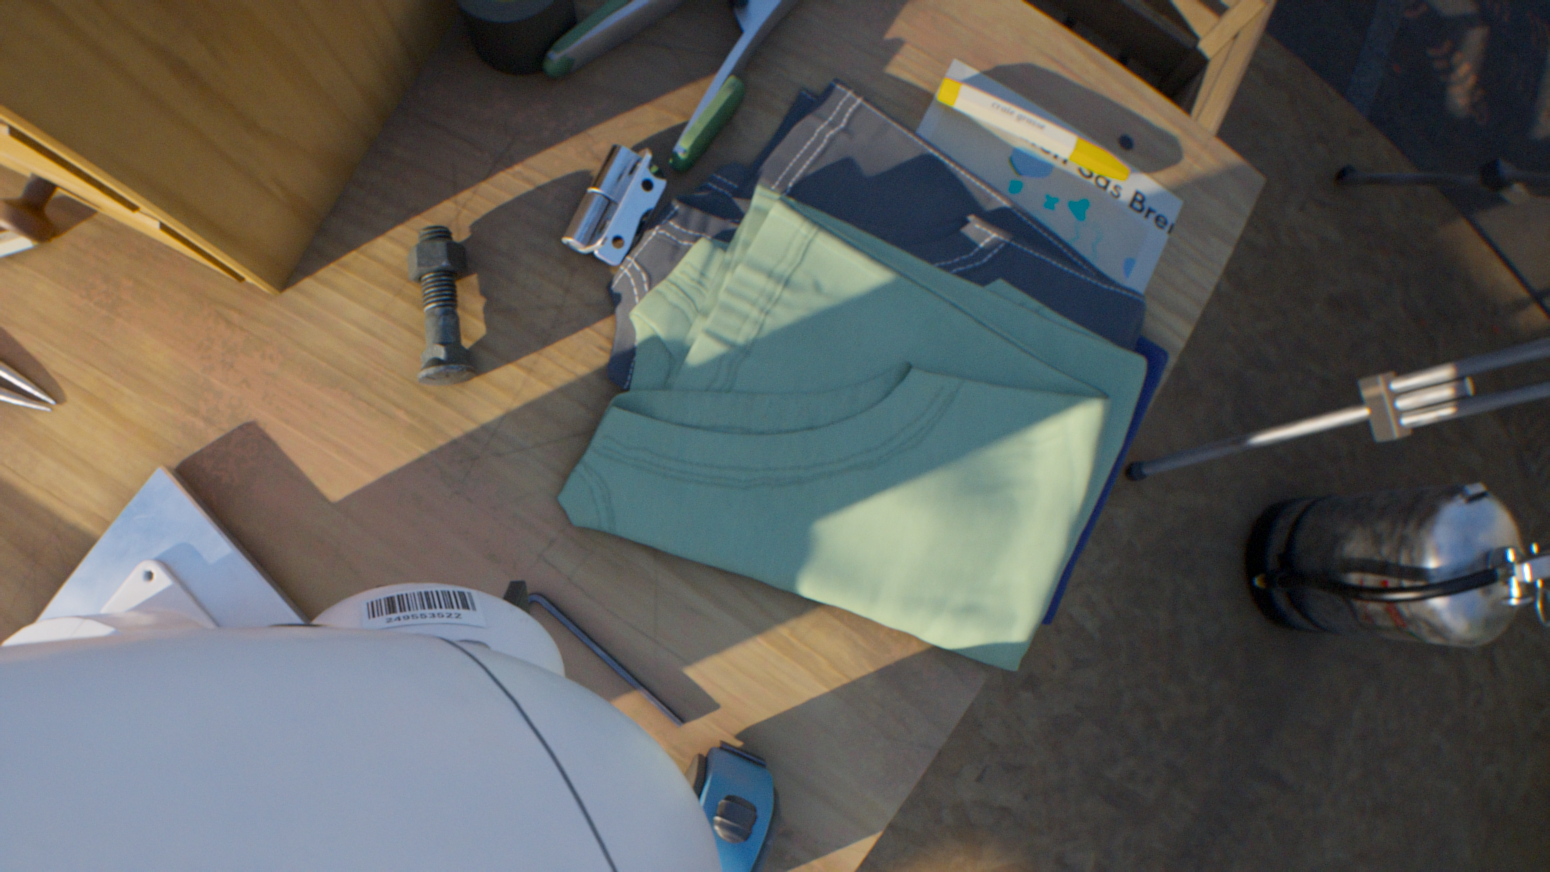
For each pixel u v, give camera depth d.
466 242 0.395
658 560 0.405
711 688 0.411
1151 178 0.332
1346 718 1.065
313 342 0.415
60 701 0.064
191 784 0.066
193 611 0.428
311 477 0.426
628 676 0.411
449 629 0.212
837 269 0.347
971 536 0.355
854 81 0.351
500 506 0.413
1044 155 0.340
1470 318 0.908
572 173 0.381
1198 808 1.132
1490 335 0.902
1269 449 1.031
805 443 0.360
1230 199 0.325
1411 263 0.919
